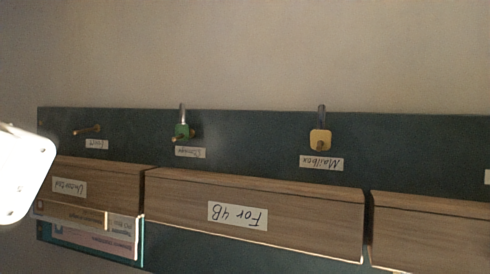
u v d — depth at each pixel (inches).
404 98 11.44
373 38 11.81
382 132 11.34
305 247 11.04
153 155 15.63
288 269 12.91
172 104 15.65
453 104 10.83
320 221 10.80
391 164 11.25
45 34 19.44
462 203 9.91
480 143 10.16
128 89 16.80
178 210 13.23
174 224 13.33
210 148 14.29
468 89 10.64
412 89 11.32
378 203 10.04
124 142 16.40
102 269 17.92
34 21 19.84
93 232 16.29
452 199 10.41
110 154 16.82
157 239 15.66
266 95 13.61
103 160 16.80
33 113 20.10
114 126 16.66
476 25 10.51
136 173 14.12
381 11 11.68
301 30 12.92
